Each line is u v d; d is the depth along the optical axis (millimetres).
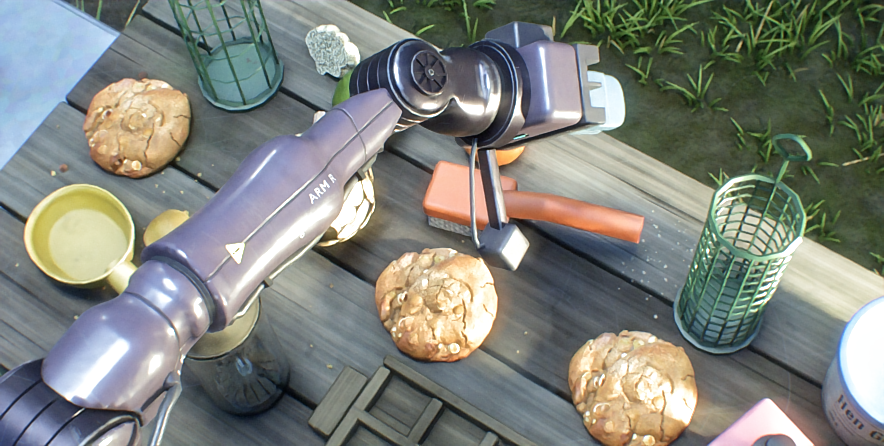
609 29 2043
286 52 1185
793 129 1948
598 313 1044
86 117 1141
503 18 2080
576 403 994
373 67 730
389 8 2103
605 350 1013
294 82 1168
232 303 617
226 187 649
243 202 636
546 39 814
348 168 691
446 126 764
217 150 1140
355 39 1187
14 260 1101
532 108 769
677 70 2011
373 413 1008
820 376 1007
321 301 1064
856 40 2016
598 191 1097
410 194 1107
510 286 1060
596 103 837
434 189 1056
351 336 1048
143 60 1192
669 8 2067
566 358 1028
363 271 1075
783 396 1001
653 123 1969
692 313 1032
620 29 2006
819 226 1864
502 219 797
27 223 1093
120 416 571
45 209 1105
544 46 767
